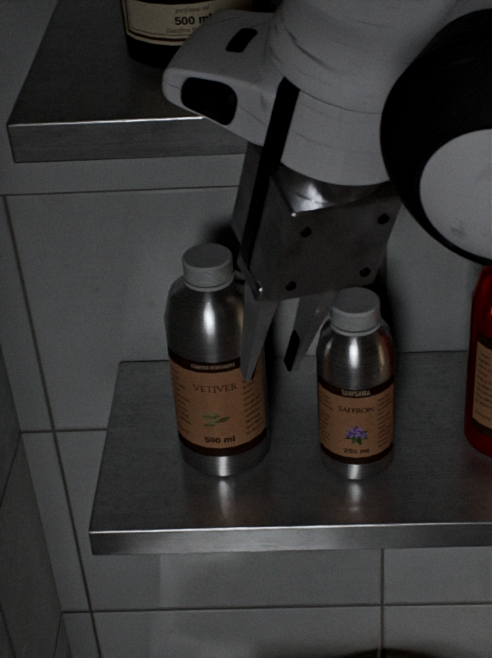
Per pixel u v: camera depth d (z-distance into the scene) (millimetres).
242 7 695
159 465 904
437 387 961
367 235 618
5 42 849
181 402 860
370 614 1205
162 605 1205
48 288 975
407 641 1228
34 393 1042
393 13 490
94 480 1103
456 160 417
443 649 1234
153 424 945
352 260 631
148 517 859
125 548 860
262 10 776
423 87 425
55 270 964
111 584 1188
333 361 819
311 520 847
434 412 935
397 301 974
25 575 1068
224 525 848
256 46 575
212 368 825
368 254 632
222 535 850
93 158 671
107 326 996
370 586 1180
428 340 997
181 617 1215
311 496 867
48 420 1060
